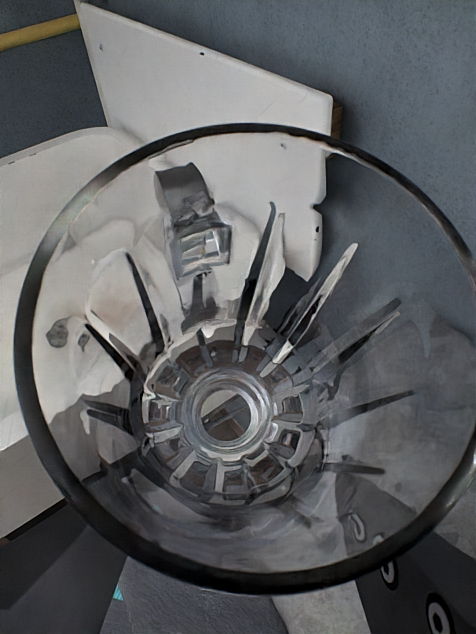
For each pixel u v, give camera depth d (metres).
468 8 0.295
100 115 0.896
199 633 0.260
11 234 0.753
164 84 0.562
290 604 0.279
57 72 0.806
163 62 0.538
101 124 0.907
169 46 0.510
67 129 0.873
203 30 0.539
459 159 0.355
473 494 0.315
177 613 0.267
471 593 0.069
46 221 0.776
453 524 0.303
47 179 0.743
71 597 0.082
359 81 0.395
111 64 0.661
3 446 0.369
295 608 0.278
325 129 0.382
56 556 0.077
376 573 0.093
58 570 0.077
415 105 0.363
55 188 0.757
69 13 0.765
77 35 0.791
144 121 0.664
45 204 0.761
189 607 0.269
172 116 0.586
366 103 0.401
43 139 0.858
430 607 0.071
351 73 0.398
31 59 0.771
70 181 0.766
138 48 0.571
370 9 0.353
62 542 0.081
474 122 0.330
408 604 0.079
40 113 0.828
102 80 0.719
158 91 0.584
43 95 0.814
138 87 0.626
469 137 0.339
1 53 0.740
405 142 0.388
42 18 0.746
